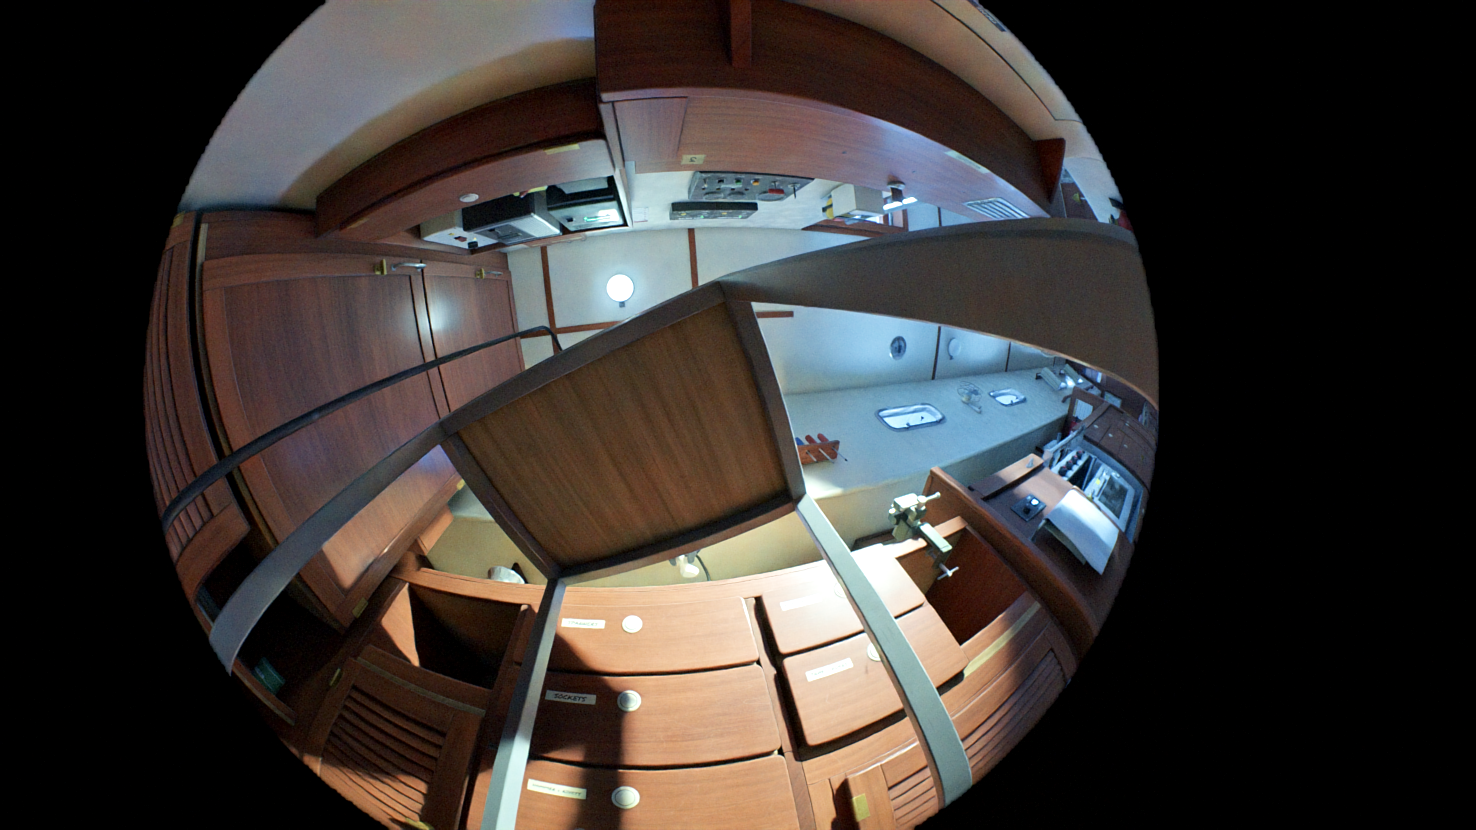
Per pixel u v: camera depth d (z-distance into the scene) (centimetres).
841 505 93.3
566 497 40.5
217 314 12.4
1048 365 143.3
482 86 22.5
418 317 65.8
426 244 62.5
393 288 56.0
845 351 143.1
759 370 32.4
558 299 134.9
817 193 72.5
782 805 10.6
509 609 46.9
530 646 31.1
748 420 36.9
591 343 31.4
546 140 29.3
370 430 48.6
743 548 98.0
